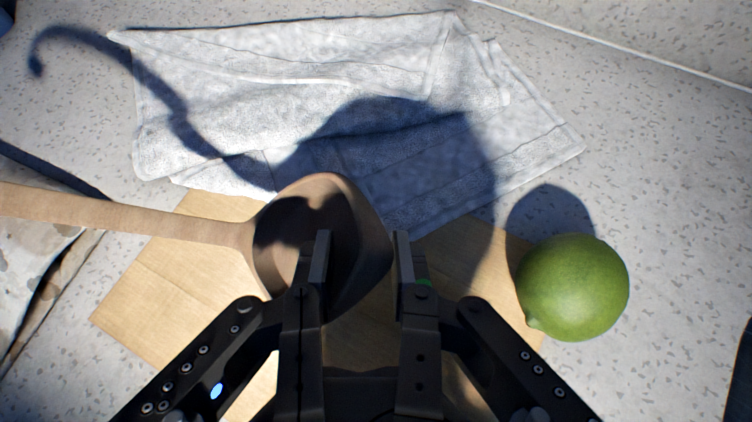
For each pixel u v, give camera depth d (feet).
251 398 0.820
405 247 0.519
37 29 1.308
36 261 0.889
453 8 1.227
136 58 1.212
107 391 0.856
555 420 0.317
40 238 0.905
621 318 0.847
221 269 0.932
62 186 1.013
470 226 0.935
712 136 1.001
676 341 0.823
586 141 1.018
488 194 0.962
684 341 0.822
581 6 1.083
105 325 0.898
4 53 1.274
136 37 1.175
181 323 0.889
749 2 0.883
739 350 0.807
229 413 0.811
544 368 0.359
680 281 0.869
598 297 0.670
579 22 1.125
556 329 0.709
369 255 0.477
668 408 0.778
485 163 0.997
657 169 0.976
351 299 0.505
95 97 1.179
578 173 0.985
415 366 0.339
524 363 0.363
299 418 0.289
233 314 0.406
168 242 0.967
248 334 0.398
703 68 1.059
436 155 1.015
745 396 0.775
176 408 0.322
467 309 0.421
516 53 1.143
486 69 1.070
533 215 0.950
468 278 0.888
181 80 1.166
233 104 1.049
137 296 0.919
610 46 1.128
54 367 0.882
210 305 0.901
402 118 1.021
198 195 1.013
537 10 1.159
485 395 0.407
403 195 0.962
